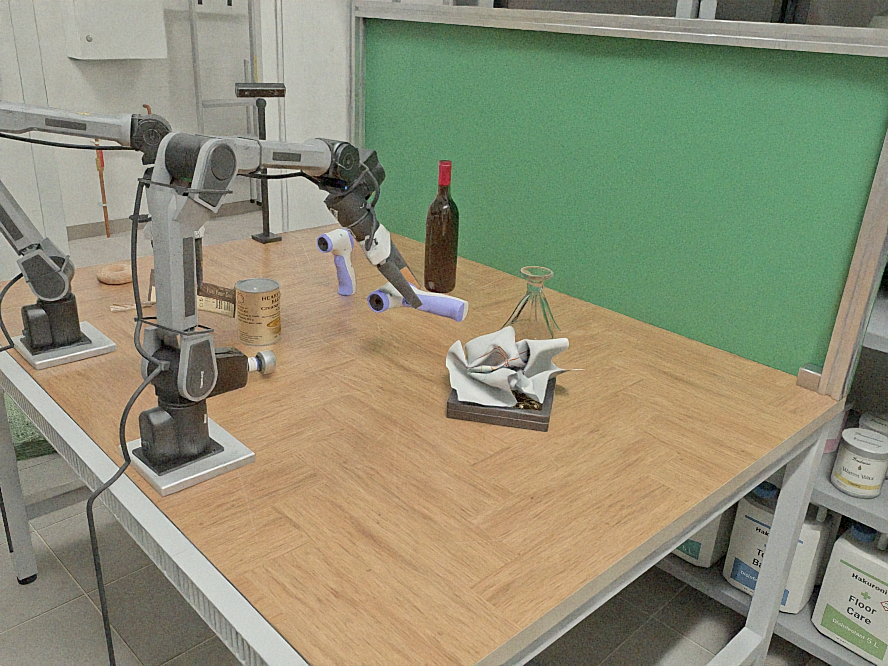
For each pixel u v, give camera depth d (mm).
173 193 1002
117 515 1050
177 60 4709
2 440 1798
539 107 1769
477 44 1858
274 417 1238
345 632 825
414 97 2060
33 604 1893
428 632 831
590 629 1907
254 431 1195
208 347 1041
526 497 1069
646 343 1592
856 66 1280
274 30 3103
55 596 1922
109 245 4538
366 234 1295
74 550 2081
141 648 1784
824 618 1719
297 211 3288
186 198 956
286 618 840
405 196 2181
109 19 4178
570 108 1708
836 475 1623
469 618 853
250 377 1362
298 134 3148
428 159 2077
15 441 2419
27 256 1318
